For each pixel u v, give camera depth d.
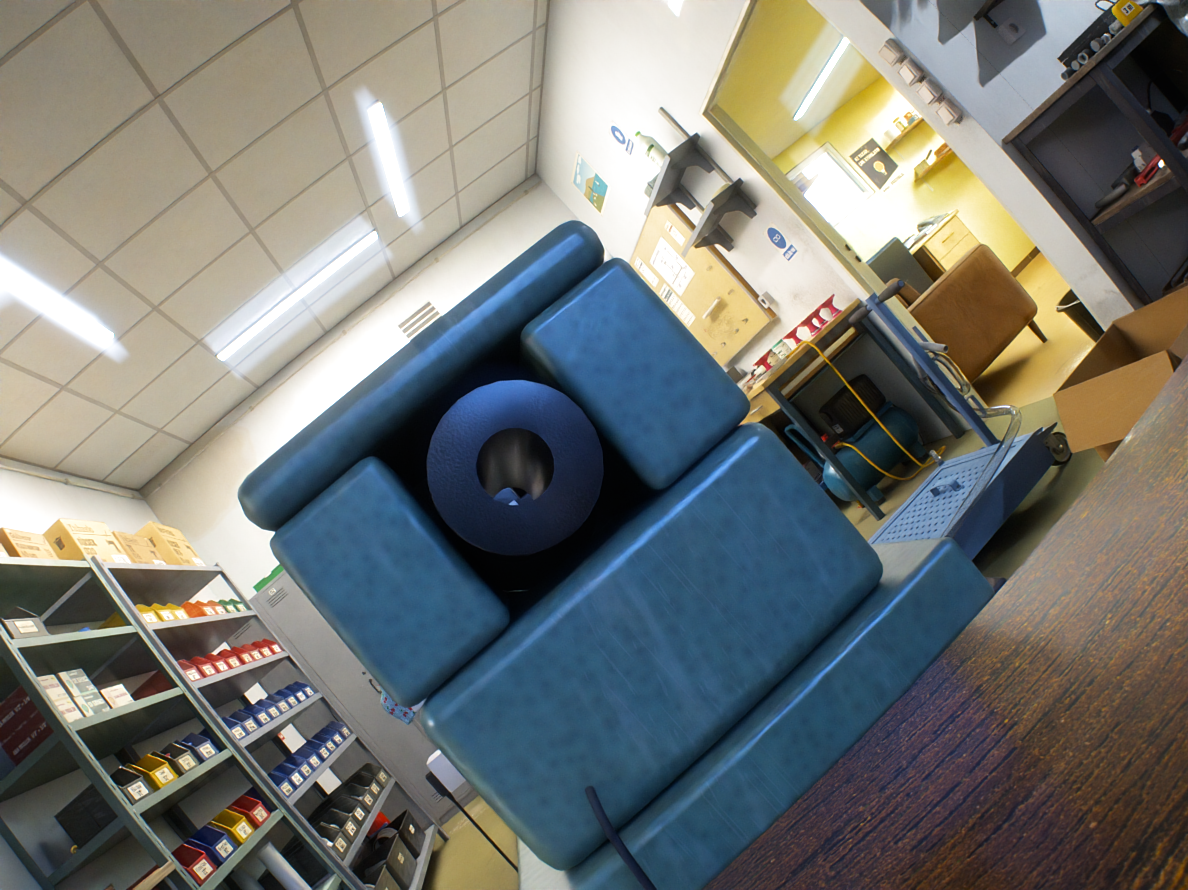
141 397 4.247
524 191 5.750
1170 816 0.209
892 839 0.321
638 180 4.595
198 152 2.992
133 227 3.060
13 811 1.987
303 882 2.647
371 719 4.700
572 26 3.923
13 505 3.364
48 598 2.722
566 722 0.518
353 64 3.258
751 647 0.536
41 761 1.948
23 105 2.135
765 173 3.582
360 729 4.684
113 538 3.296
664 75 3.607
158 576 3.536
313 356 5.437
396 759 4.677
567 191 5.579
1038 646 0.361
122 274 3.252
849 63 5.027
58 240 2.761
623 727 0.521
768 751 0.507
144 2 2.179
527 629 0.529
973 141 2.418
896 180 6.075
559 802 0.510
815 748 0.510
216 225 3.505
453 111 4.220
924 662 0.525
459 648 0.520
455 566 0.528
